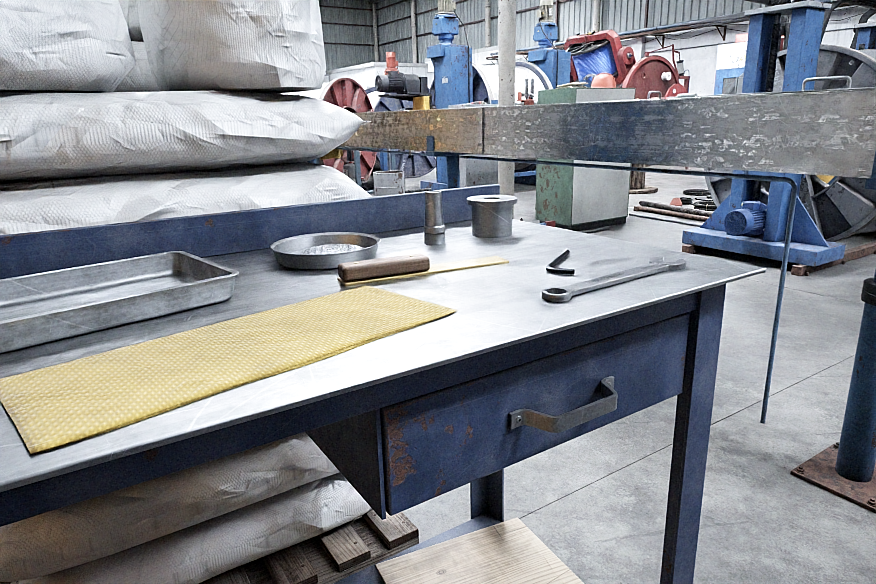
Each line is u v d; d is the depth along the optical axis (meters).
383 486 0.518
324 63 1.106
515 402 0.580
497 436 0.577
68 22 0.891
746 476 1.733
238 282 0.709
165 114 0.946
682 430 0.813
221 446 0.422
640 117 1.958
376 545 1.317
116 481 0.388
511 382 0.571
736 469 1.768
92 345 0.519
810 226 3.892
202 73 1.030
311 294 0.653
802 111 1.541
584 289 0.628
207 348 0.499
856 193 3.938
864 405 1.620
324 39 23.974
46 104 0.876
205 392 0.417
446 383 0.523
